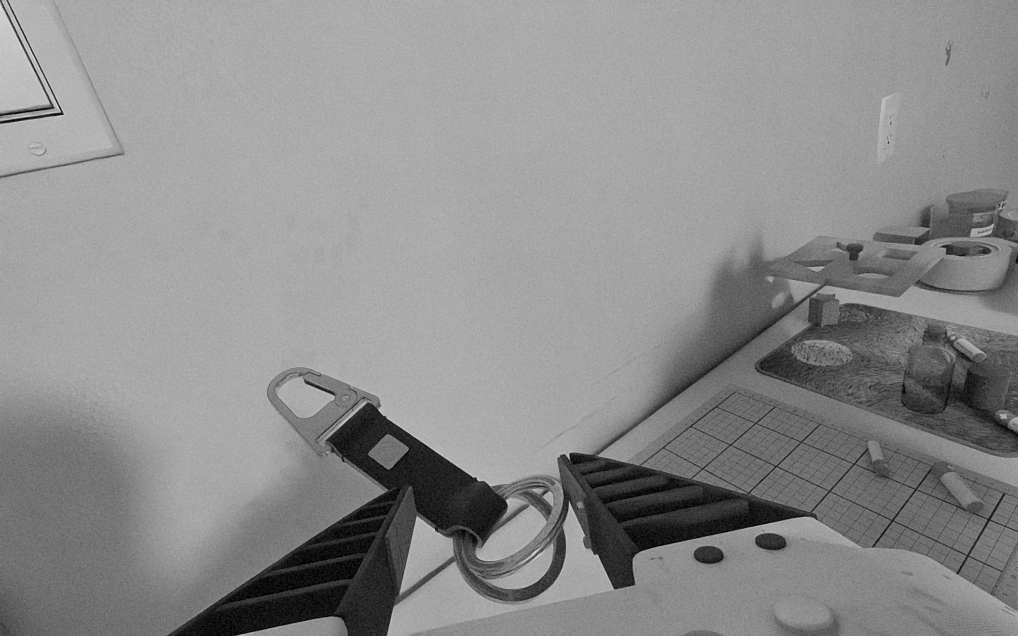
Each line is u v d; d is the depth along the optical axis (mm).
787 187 751
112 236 292
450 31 386
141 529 334
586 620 59
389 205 388
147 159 294
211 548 364
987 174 1408
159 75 289
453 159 412
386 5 354
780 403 602
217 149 313
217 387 343
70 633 323
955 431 515
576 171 494
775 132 697
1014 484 451
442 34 383
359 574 97
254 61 315
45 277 278
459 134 410
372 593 100
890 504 452
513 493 161
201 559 362
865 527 436
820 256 646
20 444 288
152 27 282
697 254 649
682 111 569
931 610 53
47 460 297
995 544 402
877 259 608
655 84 534
